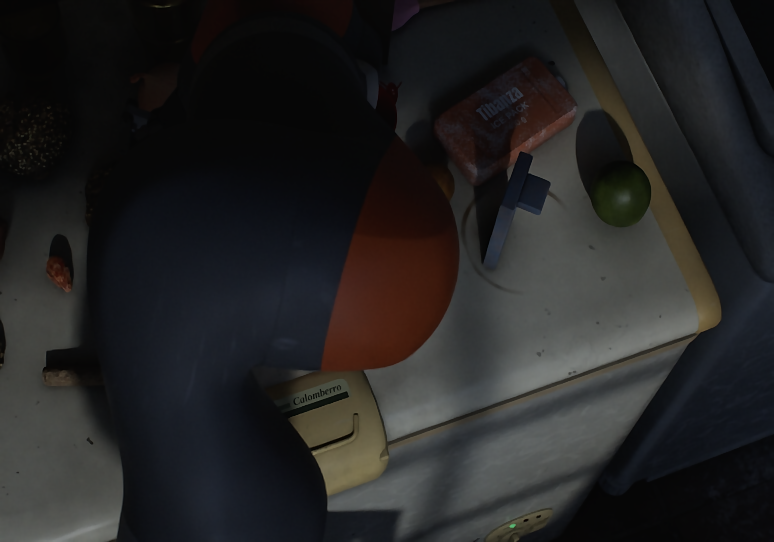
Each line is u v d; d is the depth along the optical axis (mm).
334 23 1059
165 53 1509
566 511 2051
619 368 1498
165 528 758
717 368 1766
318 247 694
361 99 844
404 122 1524
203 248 689
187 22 1467
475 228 1469
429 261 723
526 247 1464
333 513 1557
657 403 1921
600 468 1888
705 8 1552
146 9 1428
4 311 1376
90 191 1422
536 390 1442
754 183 1510
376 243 703
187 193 689
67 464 1308
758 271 1528
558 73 1575
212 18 1061
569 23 1609
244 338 711
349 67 907
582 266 1459
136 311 707
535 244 1466
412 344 746
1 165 1435
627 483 2179
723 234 1587
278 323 704
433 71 1561
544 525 2031
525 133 1493
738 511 2300
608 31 1747
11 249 1409
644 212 1450
